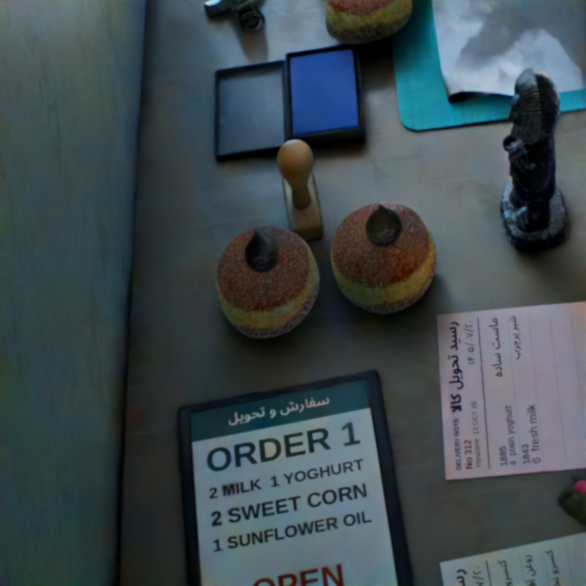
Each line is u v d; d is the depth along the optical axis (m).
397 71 1.396
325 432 1.142
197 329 1.240
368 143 1.347
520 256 1.240
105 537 1.093
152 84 1.438
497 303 1.213
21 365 0.904
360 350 1.203
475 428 1.140
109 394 1.164
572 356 1.169
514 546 1.072
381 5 1.382
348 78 1.383
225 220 1.312
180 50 1.463
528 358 1.173
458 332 1.199
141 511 1.136
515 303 1.210
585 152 1.303
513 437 1.130
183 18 1.494
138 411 1.196
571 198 1.272
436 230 1.271
